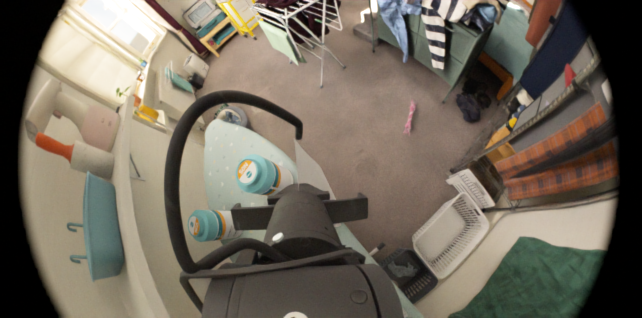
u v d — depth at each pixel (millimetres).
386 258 1084
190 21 1724
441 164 1130
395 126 1289
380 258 1098
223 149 564
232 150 551
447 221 1024
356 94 1438
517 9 589
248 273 58
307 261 73
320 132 1439
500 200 834
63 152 80
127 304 117
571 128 138
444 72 1034
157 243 306
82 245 104
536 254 244
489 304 306
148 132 502
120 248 125
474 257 701
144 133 477
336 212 190
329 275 63
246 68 1922
